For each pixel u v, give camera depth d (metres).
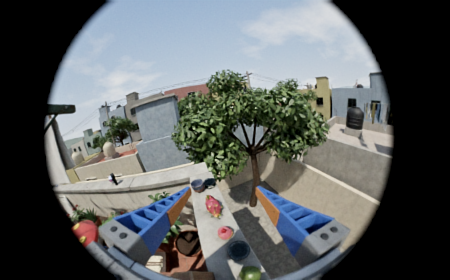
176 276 0.057
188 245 0.603
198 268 0.443
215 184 0.644
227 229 0.288
